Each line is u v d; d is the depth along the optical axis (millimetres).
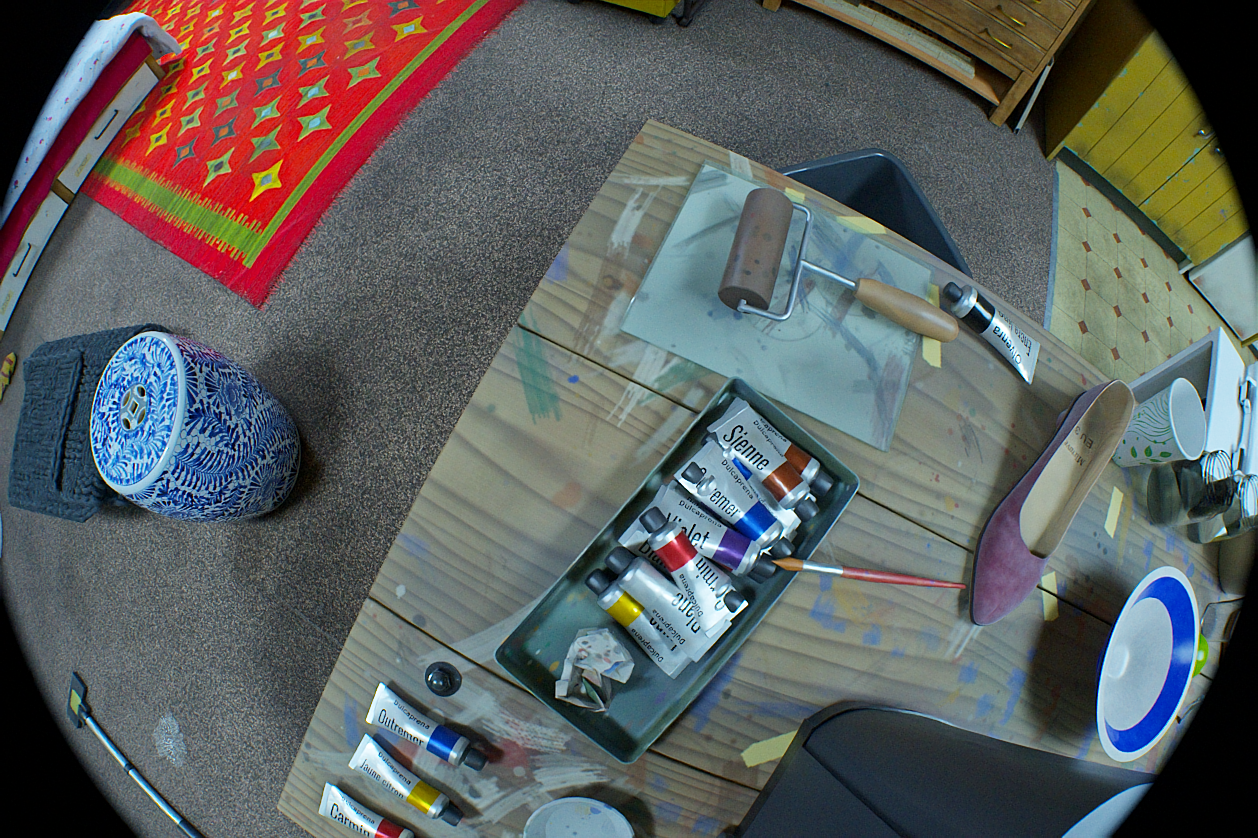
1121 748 303
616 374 460
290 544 1137
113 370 763
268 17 1634
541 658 401
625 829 349
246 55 1569
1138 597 351
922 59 1449
